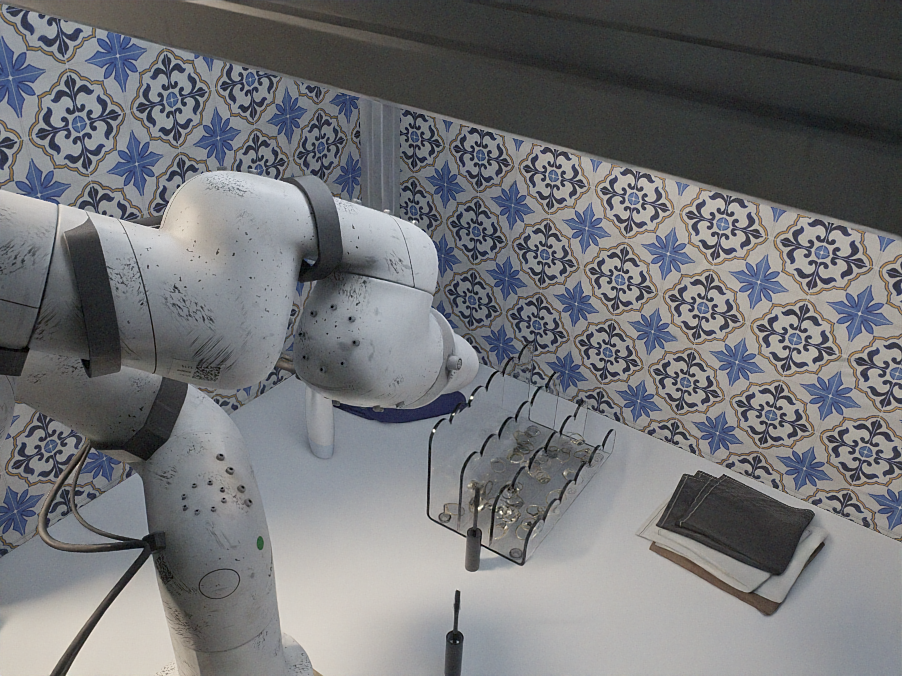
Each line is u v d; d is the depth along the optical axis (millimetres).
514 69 163
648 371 1060
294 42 194
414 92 179
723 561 897
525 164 1036
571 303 1086
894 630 846
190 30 213
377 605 846
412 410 1117
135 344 432
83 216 424
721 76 149
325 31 187
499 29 171
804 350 924
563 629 831
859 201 135
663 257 978
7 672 762
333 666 784
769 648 821
